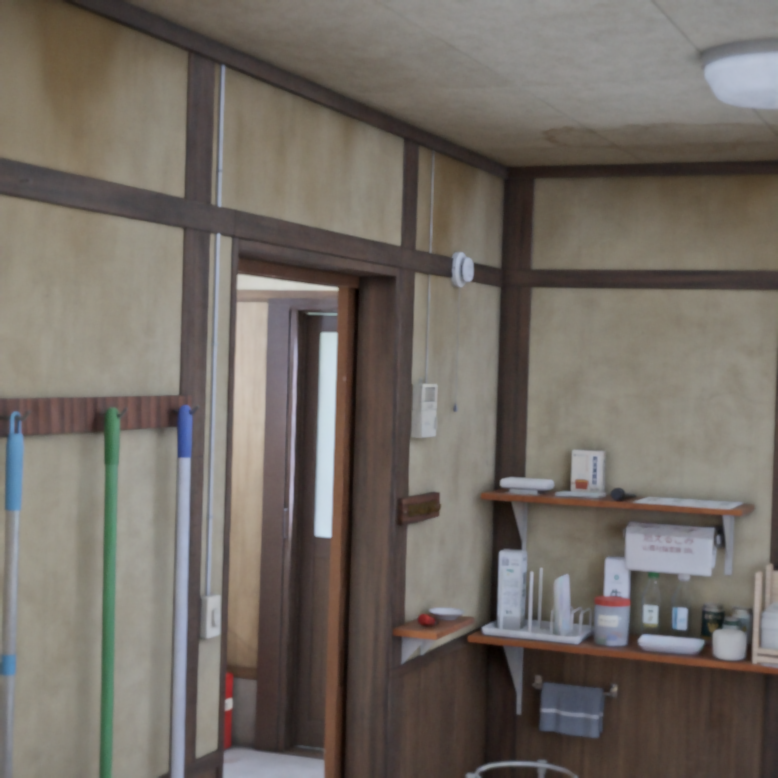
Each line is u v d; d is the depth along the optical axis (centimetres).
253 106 332.0
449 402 455.8
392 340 412.7
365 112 384.4
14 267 254.5
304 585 698.3
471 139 437.1
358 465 416.9
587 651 455.3
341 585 417.1
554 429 491.3
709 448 472.2
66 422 267.0
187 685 313.2
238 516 703.5
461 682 475.5
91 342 276.7
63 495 270.2
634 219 480.7
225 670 328.6
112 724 276.6
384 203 403.1
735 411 469.1
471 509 478.3
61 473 269.4
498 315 496.5
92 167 275.0
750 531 467.6
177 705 300.1
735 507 453.1
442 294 446.8
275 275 369.0
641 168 477.8
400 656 424.6
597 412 485.8
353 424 420.7
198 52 305.6
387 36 302.3
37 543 263.5
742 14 274.6
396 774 425.0
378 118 392.4
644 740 480.8
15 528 248.0
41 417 260.0
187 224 305.9
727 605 470.5
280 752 691.4
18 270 255.6
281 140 345.3
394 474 416.2
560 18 282.2
